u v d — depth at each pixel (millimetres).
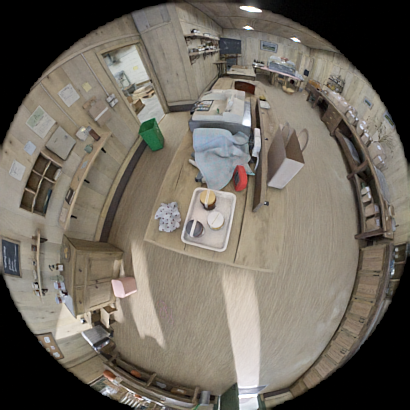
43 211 526
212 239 564
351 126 868
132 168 1951
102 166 1347
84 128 825
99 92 736
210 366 827
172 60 1105
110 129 1242
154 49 790
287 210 1419
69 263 705
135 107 2662
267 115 788
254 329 1011
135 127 1701
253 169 645
